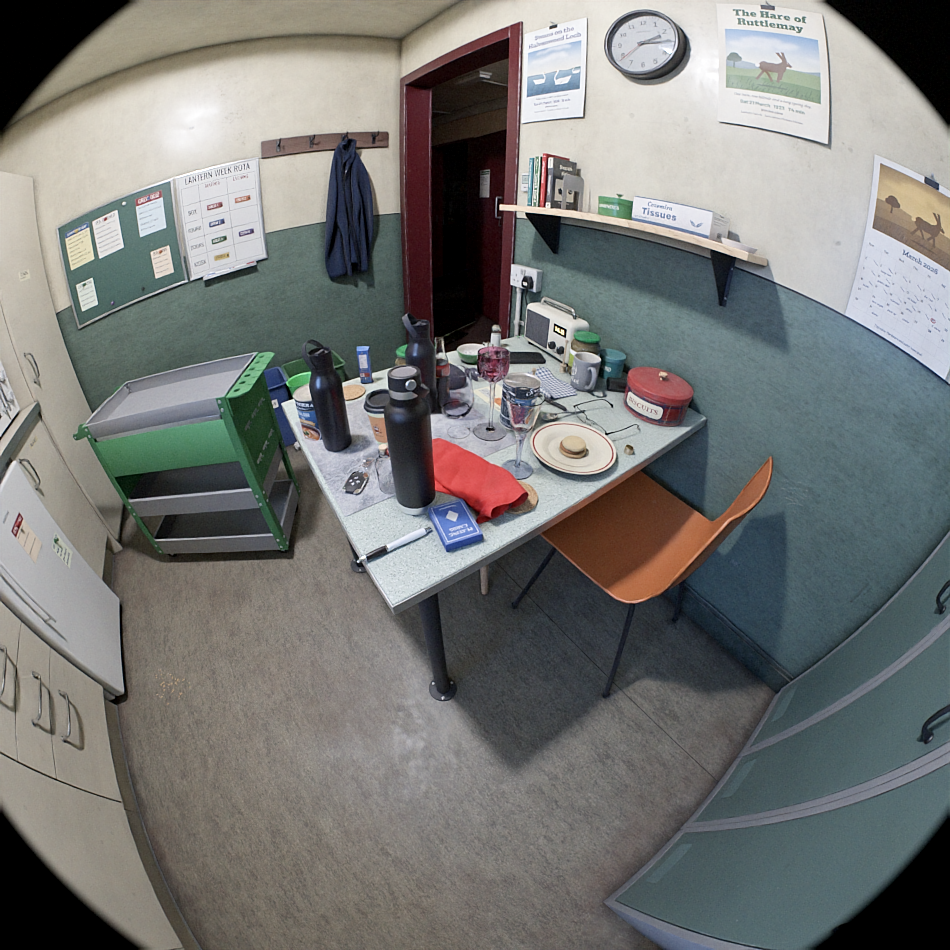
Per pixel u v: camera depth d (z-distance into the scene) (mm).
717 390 942
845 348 579
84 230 879
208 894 409
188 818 602
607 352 1124
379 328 2321
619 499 1143
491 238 3319
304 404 792
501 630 1277
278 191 1459
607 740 953
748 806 500
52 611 629
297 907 474
